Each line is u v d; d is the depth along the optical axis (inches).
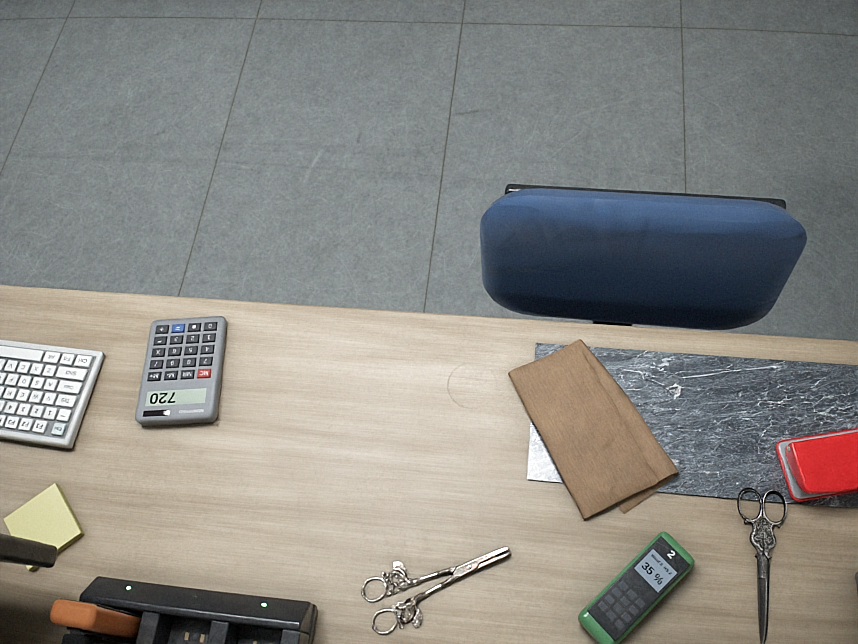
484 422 39.35
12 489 39.79
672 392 39.15
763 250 38.56
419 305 75.16
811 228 75.41
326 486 38.60
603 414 38.09
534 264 42.04
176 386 40.81
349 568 36.83
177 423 40.43
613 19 88.84
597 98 84.20
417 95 86.37
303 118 86.23
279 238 79.73
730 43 86.02
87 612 30.74
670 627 34.65
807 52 84.71
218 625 33.86
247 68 90.02
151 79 90.47
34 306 44.40
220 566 37.34
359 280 76.88
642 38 87.30
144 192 83.55
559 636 34.86
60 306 44.26
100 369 42.35
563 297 44.38
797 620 34.30
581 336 40.96
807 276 73.27
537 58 87.27
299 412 40.37
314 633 35.72
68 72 92.10
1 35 96.07
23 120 89.45
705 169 79.24
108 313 43.81
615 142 81.55
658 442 37.69
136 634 34.32
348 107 86.41
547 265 41.95
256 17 93.41
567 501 37.37
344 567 36.87
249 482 39.00
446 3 91.96
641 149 80.91
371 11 92.36
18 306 44.49
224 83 89.31
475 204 79.65
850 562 35.14
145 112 88.38
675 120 82.14
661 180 79.09
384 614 35.84
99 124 88.17
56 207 83.64
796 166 78.55
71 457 40.30
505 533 36.95
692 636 34.41
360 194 81.30
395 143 83.78
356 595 36.29
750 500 36.73
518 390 39.36
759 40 85.91
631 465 37.03
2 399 41.33
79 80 91.37
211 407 40.07
